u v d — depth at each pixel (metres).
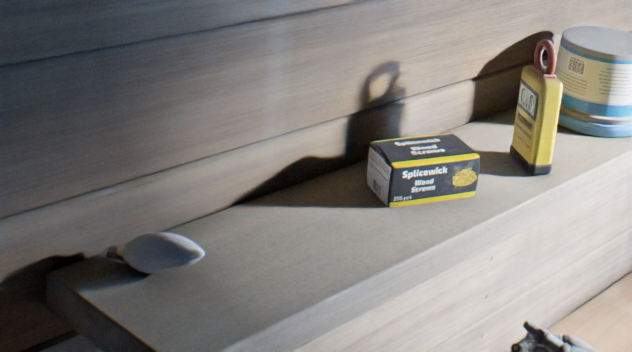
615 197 1.820
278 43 1.054
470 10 1.313
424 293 1.399
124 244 0.920
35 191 0.869
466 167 1.136
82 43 0.868
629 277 1.929
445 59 1.297
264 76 1.050
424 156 1.121
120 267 0.918
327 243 1.009
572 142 1.353
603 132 1.382
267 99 1.062
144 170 0.957
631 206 1.887
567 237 1.707
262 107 1.059
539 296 1.679
